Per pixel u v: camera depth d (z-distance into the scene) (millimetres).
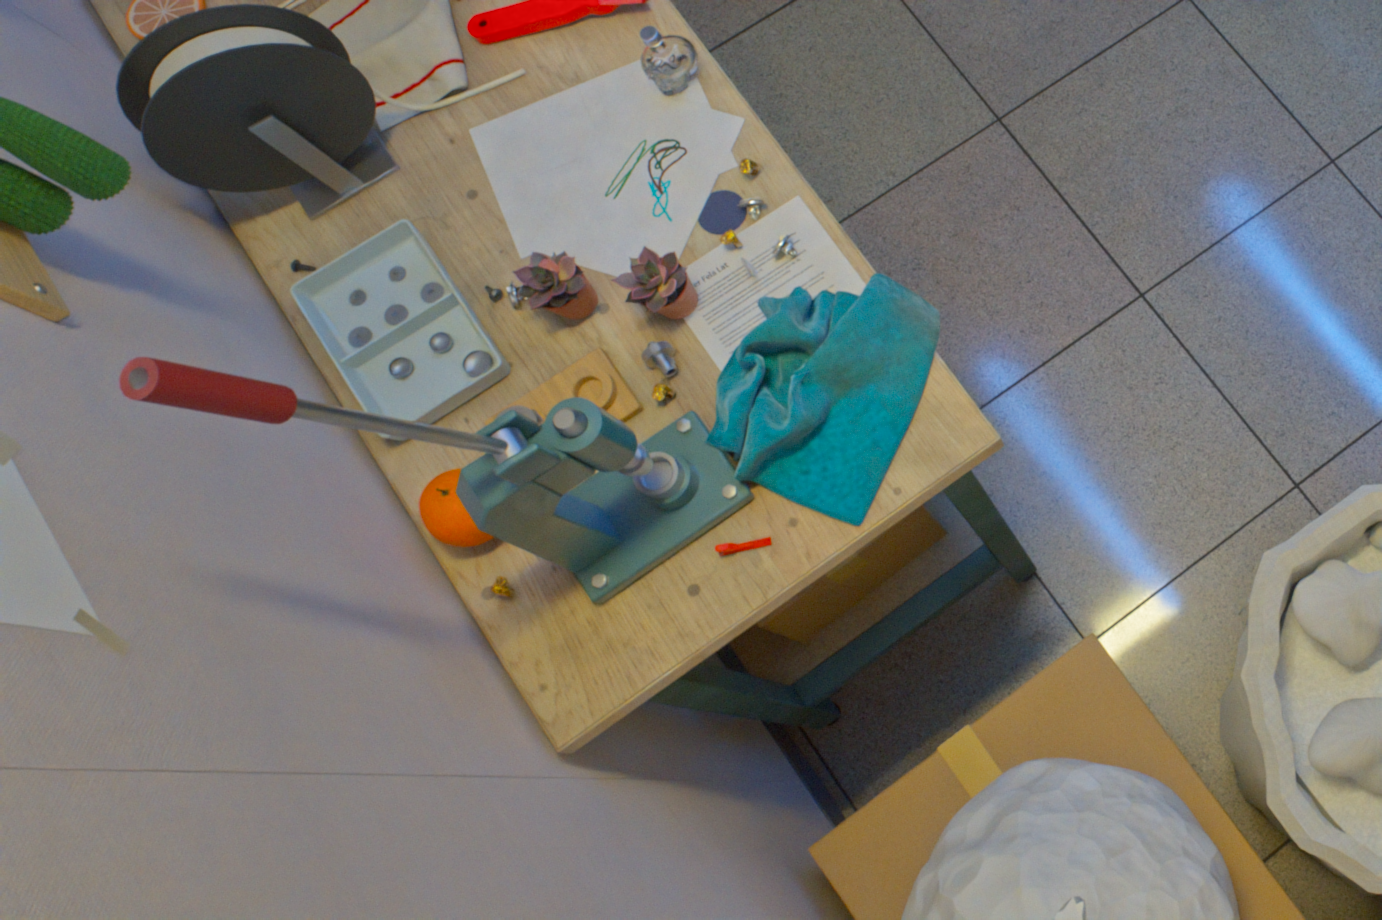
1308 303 2234
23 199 892
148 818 676
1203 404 2176
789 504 1235
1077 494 2125
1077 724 1611
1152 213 2275
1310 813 1364
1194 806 1586
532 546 1094
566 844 1085
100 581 769
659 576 1212
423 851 886
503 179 1324
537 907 973
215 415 1034
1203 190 2291
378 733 935
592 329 1281
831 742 2001
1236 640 2063
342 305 1277
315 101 1216
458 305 1280
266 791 778
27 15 1228
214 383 731
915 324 1288
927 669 2037
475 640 1194
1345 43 2386
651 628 1198
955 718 2016
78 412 865
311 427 1183
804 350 1262
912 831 1569
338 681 933
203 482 949
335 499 1128
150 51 1128
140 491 869
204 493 940
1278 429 2167
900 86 2334
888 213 2261
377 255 1289
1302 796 1372
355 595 1043
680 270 1246
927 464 1250
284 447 1106
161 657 773
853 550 1245
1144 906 1265
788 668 1816
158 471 905
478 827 974
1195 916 1301
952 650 2046
